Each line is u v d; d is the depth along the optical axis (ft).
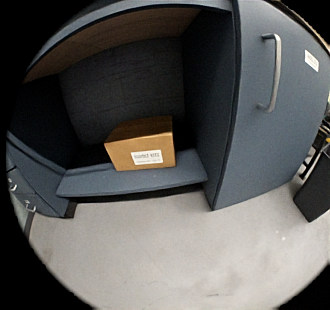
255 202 2.020
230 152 0.982
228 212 1.941
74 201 1.905
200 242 1.566
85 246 1.280
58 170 1.555
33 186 0.811
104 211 1.948
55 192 1.342
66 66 1.195
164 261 1.326
